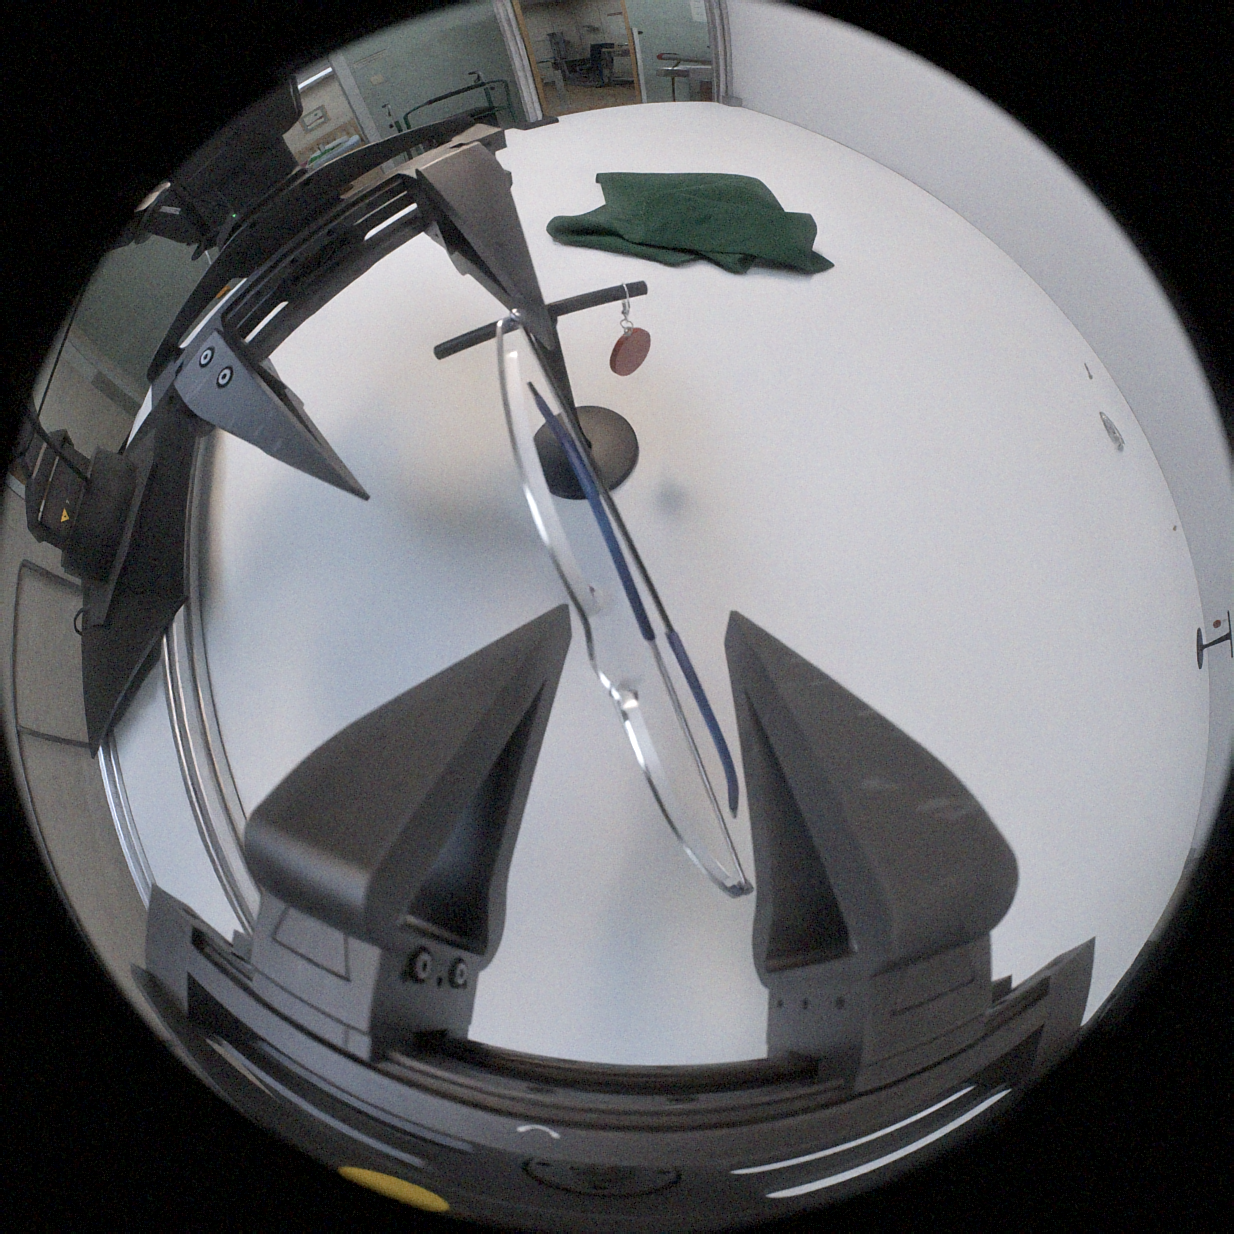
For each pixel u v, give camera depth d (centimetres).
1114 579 15.6
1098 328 16.4
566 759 17.2
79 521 12.6
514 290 8.6
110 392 94.9
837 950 5.8
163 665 17.1
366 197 7.4
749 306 21.4
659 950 15.1
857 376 19.8
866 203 24.8
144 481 19.9
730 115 34.0
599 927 15.5
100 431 113.6
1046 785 14.2
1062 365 19.4
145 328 95.4
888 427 19.0
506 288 8.9
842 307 21.0
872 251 22.5
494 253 7.9
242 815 17.4
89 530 14.3
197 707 17.9
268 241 6.7
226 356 6.4
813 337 20.6
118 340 74.8
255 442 7.4
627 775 16.9
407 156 134.4
